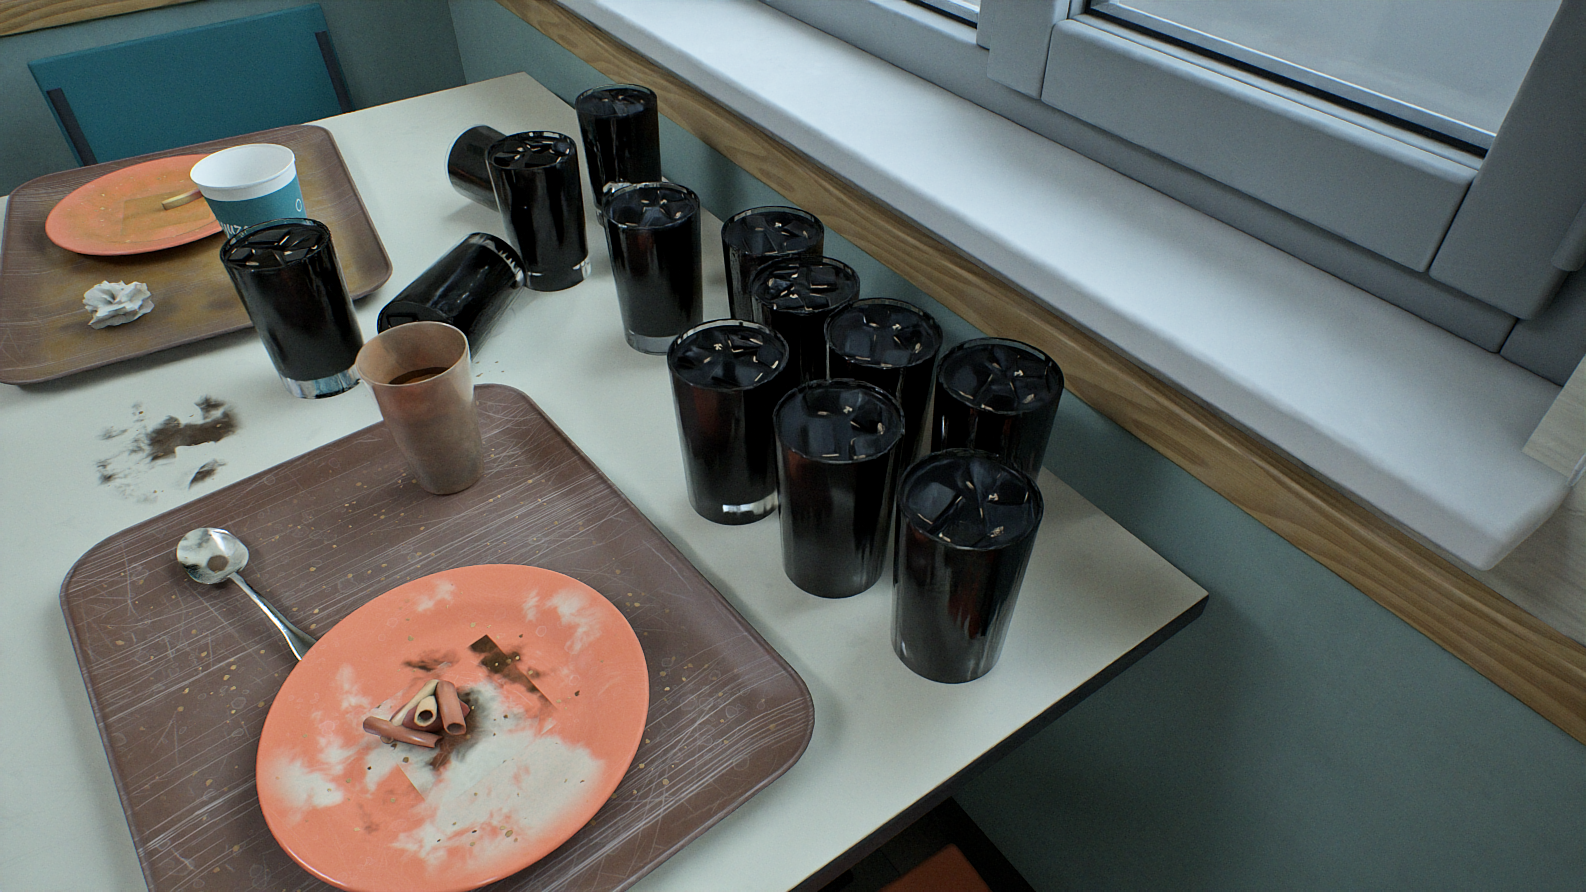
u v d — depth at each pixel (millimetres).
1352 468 523
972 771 589
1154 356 608
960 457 594
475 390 825
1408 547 577
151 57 1386
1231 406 574
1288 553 657
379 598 649
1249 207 673
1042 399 637
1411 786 646
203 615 663
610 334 915
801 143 844
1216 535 705
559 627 640
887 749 590
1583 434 485
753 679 618
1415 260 573
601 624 636
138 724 592
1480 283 548
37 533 725
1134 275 645
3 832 550
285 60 1488
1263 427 561
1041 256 664
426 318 825
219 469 777
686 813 550
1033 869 1145
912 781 574
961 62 848
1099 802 971
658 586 678
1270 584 680
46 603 675
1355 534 594
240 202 873
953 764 582
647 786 568
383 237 1052
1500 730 576
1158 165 722
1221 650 746
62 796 566
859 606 672
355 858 519
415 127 1265
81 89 1353
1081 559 703
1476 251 543
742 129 1020
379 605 646
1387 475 508
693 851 542
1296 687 697
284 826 530
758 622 662
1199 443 669
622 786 568
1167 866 916
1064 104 744
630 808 558
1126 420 718
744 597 678
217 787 568
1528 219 515
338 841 527
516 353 893
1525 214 515
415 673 618
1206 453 667
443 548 709
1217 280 640
